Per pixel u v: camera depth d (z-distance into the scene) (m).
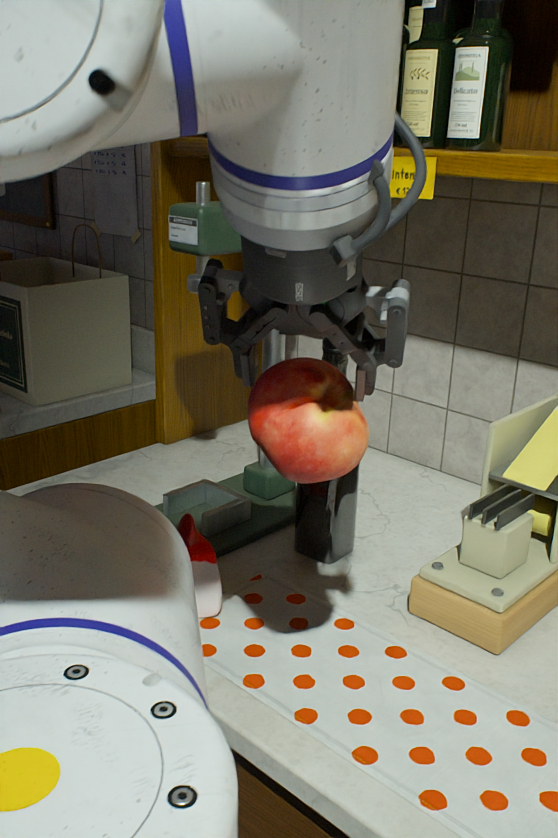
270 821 0.739
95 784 0.290
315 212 0.421
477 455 1.217
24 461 1.488
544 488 0.885
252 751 0.709
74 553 0.452
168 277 1.250
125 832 0.271
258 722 0.725
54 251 1.889
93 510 0.506
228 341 0.576
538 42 1.019
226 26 0.340
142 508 0.540
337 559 0.993
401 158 0.918
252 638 0.841
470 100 0.880
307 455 0.563
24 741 0.309
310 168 0.399
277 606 0.899
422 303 1.223
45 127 0.206
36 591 0.416
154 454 1.300
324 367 0.588
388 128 0.413
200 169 1.242
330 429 0.562
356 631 0.859
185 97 0.357
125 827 0.273
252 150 0.398
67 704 0.329
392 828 0.621
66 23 0.199
